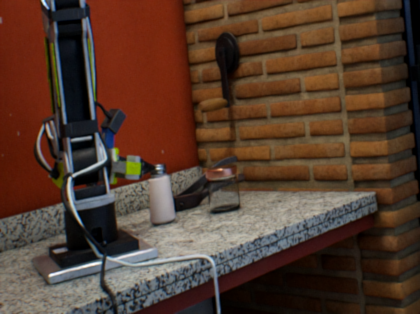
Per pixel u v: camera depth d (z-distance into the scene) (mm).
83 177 1551
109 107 2059
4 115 1850
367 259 1904
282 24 2011
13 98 1868
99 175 1565
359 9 1852
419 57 1903
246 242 1543
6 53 1861
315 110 1965
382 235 1874
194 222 1811
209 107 2072
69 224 1523
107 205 1535
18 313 1285
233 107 2154
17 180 1866
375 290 1895
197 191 2236
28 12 1906
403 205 1882
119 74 2086
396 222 1847
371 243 1889
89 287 1376
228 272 1521
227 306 2241
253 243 1557
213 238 1613
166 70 2201
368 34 1843
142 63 2142
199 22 2215
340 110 1917
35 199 1897
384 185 1858
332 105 1929
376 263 1885
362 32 1852
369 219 1857
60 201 1944
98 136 1561
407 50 1915
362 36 1854
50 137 1672
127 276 1411
